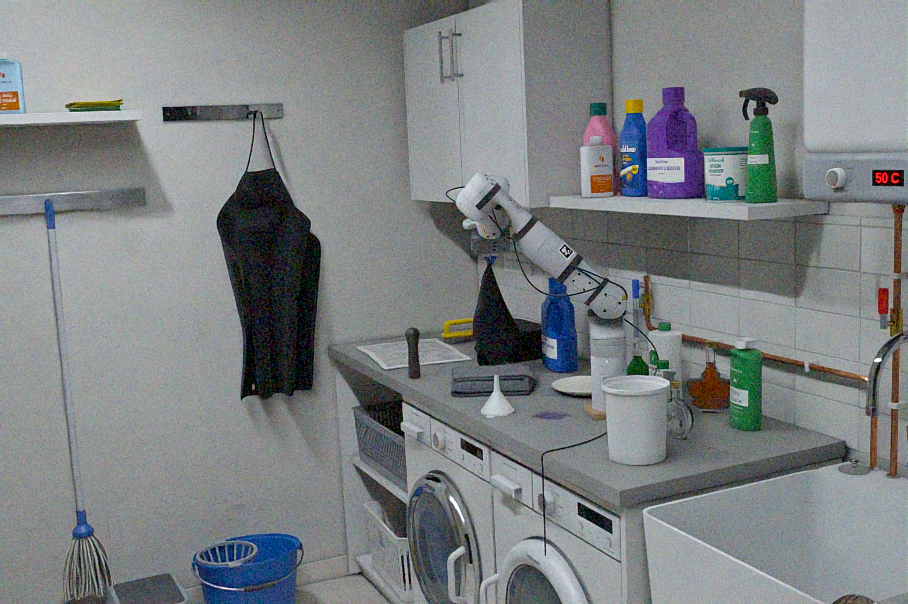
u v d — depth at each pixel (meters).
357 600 3.689
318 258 3.716
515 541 2.589
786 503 2.237
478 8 3.154
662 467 2.210
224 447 3.664
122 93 3.384
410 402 3.147
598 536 2.210
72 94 3.317
